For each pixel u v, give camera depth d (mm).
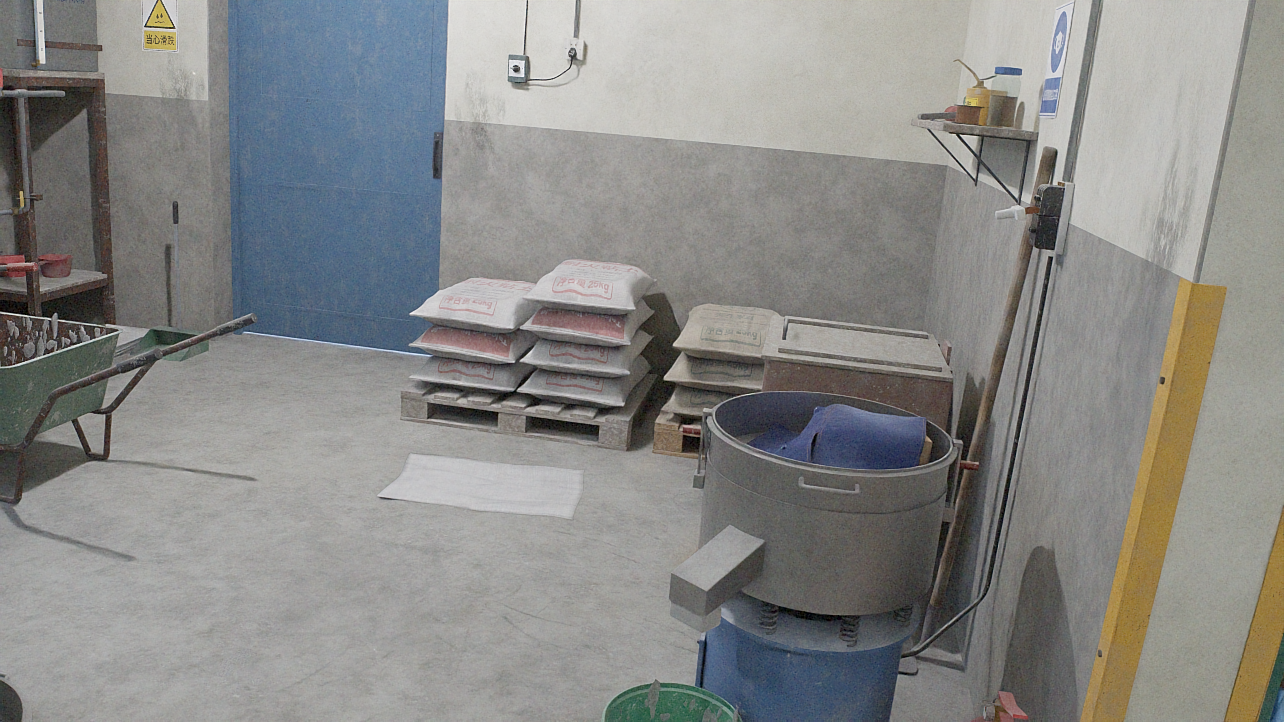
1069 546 1806
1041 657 1891
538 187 4562
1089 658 1610
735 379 3920
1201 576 1464
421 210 4889
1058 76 2330
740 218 4440
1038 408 2168
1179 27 1535
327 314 5107
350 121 4841
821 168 4327
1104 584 1586
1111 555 1571
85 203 4982
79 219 5010
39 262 4642
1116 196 1777
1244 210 1333
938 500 1903
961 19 4084
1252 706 1495
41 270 4781
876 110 4230
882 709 2033
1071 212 2083
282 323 5167
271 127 4918
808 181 4350
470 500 3393
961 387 3212
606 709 1904
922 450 2005
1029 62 2709
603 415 4049
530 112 4485
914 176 4269
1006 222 2785
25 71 4245
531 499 3445
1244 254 1347
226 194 4980
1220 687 1501
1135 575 1477
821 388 2681
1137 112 1706
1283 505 1419
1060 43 2345
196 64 4700
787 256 4445
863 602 1860
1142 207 1625
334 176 4923
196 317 5027
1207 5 1423
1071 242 2055
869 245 4372
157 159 4854
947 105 4176
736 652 2001
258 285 5139
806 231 4404
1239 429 1404
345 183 4922
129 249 5001
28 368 2966
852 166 4303
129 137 4851
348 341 5127
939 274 4085
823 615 2345
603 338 3929
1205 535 1449
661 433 3965
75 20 4511
